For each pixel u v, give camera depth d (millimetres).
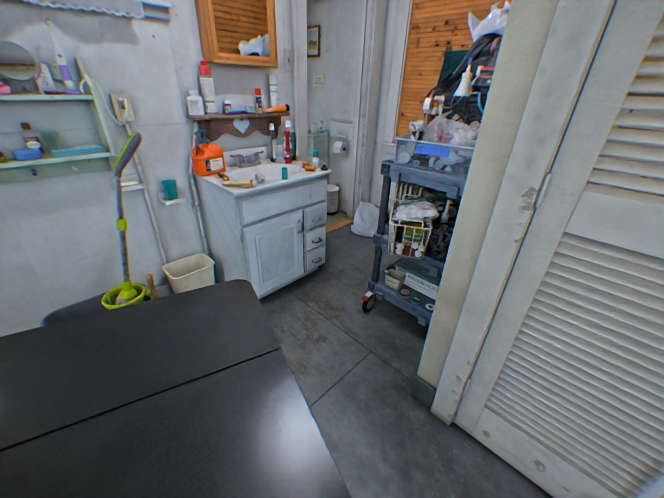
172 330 656
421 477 1057
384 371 1446
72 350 599
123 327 659
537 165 719
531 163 726
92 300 1458
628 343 730
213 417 489
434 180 1251
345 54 2601
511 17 680
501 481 1054
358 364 1478
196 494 397
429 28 2139
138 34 1306
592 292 752
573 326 811
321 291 1991
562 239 753
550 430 955
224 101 1613
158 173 1561
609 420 812
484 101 1273
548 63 646
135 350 604
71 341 620
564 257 774
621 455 819
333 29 2605
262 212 1553
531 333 884
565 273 776
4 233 1228
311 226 1854
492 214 830
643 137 604
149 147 1489
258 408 505
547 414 941
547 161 703
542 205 757
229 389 534
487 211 856
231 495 397
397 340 1626
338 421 1224
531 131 706
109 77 1288
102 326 660
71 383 535
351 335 1649
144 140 1463
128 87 1347
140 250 1633
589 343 798
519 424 1012
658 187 612
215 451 444
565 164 698
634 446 801
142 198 1549
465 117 1388
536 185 734
